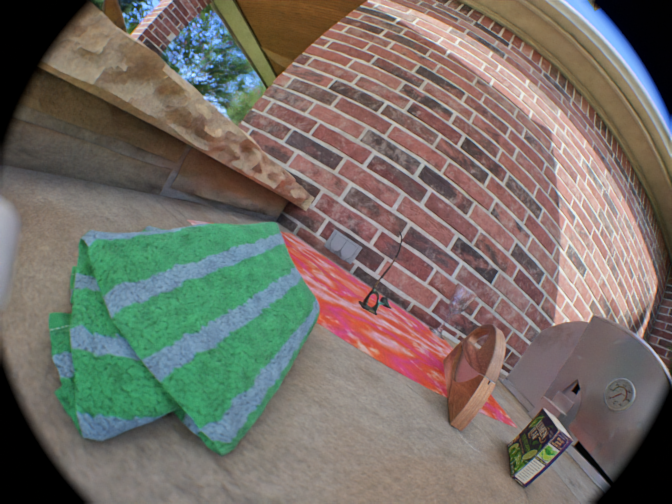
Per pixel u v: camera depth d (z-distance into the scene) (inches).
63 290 2.14
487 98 27.90
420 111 29.26
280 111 31.21
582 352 12.96
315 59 30.20
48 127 2.47
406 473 3.74
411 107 29.34
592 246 26.84
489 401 12.17
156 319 2.71
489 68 27.17
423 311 30.84
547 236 28.21
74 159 4.18
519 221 28.81
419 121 29.55
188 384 2.36
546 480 4.03
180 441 2.08
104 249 2.34
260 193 22.68
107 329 2.10
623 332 8.95
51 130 2.64
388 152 30.19
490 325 11.29
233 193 18.03
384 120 29.96
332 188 31.14
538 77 25.83
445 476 3.91
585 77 20.43
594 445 5.82
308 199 31.15
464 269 30.05
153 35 38.63
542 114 26.61
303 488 2.48
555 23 15.52
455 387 9.67
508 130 28.01
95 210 4.65
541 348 19.53
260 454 2.80
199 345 3.04
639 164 21.01
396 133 29.84
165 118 6.36
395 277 30.99
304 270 16.97
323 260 26.35
